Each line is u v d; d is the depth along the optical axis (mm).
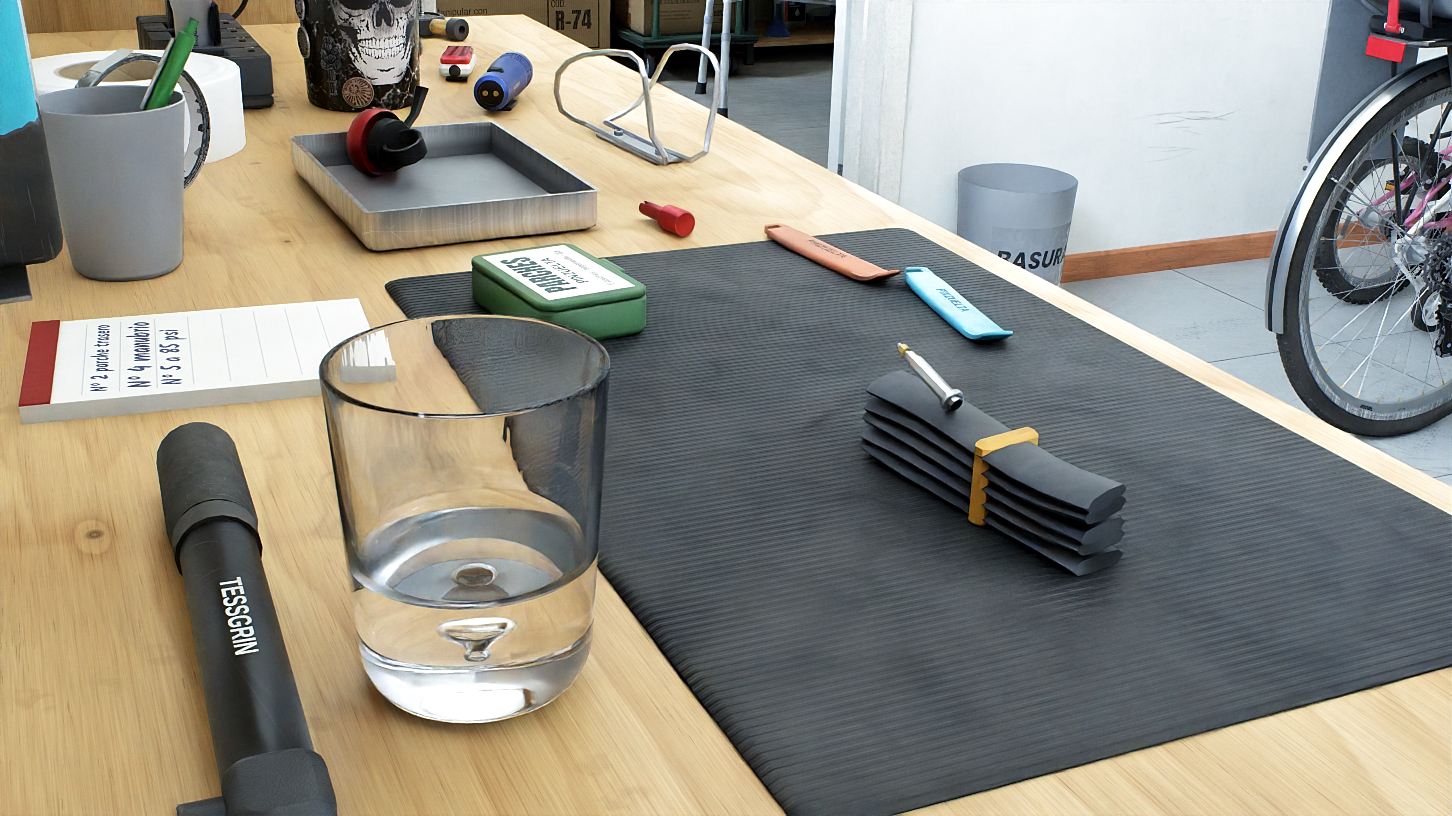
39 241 285
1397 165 2864
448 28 1510
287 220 941
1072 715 472
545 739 458
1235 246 4004
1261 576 556
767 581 542
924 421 612
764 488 611
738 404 688
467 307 796
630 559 554
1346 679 495
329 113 1212
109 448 635
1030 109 3611
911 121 3493
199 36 1226
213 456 561
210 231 916
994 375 729
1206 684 489
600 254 895
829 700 475
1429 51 4050
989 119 3575
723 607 525
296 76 1340
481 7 5773
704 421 670
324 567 549
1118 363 748
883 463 635
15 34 262
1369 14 2822
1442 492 632
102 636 503
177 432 581
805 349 754
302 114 1206
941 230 960
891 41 3386
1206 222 3951
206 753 447
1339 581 554
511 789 436
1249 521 596
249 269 853
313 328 747
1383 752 464
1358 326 3583
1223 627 522
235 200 978
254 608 472
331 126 1171
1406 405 2986
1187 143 3834
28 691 473
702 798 434
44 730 455
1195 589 546
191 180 974
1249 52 3811
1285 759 459
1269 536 585
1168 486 623
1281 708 481
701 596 532
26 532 567
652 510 590
